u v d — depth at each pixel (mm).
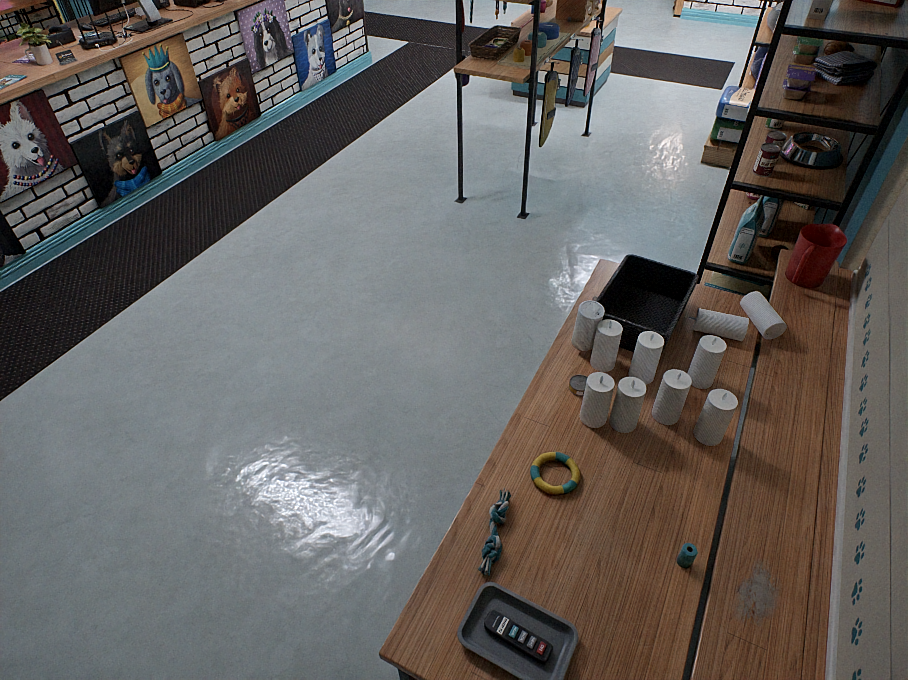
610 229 3800
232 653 2024
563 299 3316
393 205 4059
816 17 2065
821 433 1675
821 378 1822
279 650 2028
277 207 4071
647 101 5201
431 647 1286
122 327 3223
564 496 1544
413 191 4187
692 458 1619
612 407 1680
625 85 5465
